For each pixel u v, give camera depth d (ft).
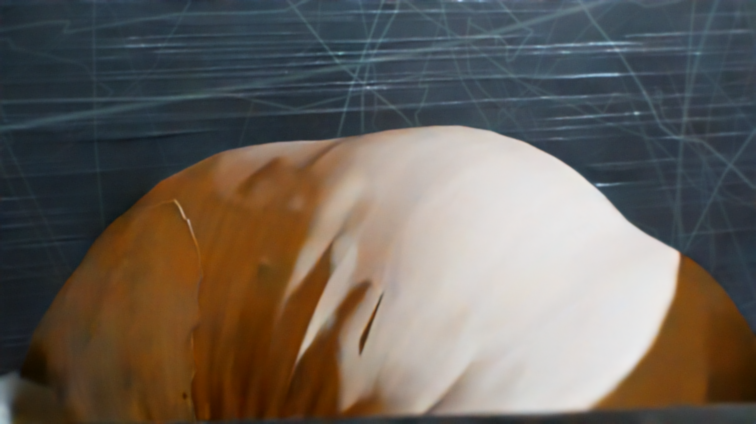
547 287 0.331
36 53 0.732
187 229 0.355
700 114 0.908
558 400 0.320
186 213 0.361
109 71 0.749
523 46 0.849
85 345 0.359
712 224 0.923
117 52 0.749
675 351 0.332
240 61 0.778
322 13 0.794
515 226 0.338
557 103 0.864
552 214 0.345
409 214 0.338
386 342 0.325
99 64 0.746
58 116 0.741
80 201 0.751
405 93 0.821
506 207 0.341
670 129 0.900
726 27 0.908
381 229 0.336
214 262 0.346
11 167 0.734
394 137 0.362
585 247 0.343
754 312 0.946
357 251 0.334
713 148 0.915
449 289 0.328
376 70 0.812
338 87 0.803
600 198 0.368
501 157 0.357
